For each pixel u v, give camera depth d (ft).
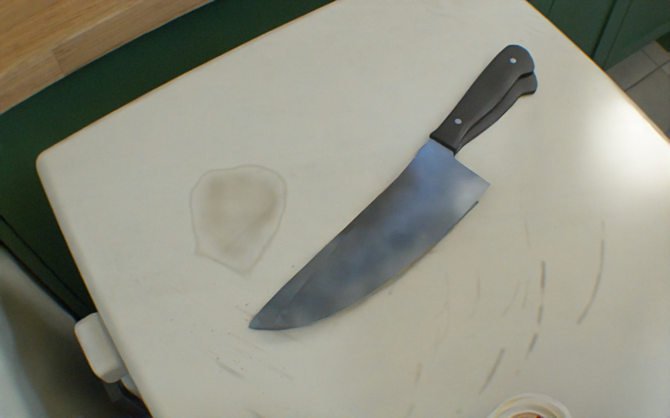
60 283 2.675
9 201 2.098
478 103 1.638
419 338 1.377
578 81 1.724
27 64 1.567
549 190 1.551
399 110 1.680
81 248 1.506
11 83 1.578
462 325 1.388
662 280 1.418
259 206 1.548
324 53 1.785
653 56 5.445
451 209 1.494
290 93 1.716
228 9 2.051
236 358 1.365
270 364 1.357
